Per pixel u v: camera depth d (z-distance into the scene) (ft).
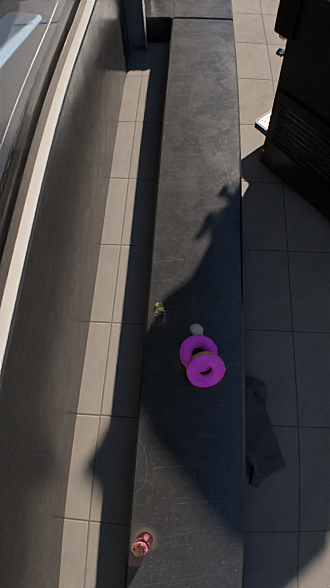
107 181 4.944
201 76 5.078
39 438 2.953
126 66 5.801
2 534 2.269
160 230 4.195
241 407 3.476
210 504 3.190
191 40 5.408
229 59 5.209
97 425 3.939
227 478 3.262
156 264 4.043
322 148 4.032
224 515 3.153
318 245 4.614
